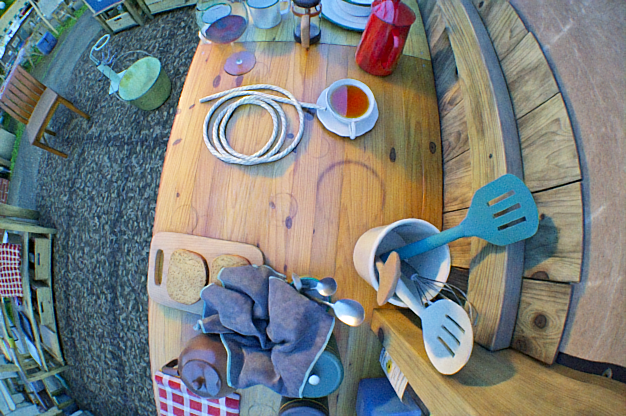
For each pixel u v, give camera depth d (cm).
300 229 50.3
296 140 51.4
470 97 33.7
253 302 44.1
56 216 146.3
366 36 44.9
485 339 25.1
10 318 132.4
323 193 51.0
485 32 28.9
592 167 14.2
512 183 21.3
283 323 36.0
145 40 163.3
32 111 111.6
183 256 46.7
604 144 10.8
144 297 137.3
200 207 51.4
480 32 28.9
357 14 54.7
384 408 34.3
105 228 143.5
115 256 141.0
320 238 49.9
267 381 35.6
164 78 137.9
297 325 35.3
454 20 34.2
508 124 26.7
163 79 136.7
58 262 141.3
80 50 170.8
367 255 36.7
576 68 12.3
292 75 54.6
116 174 148.0
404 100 53.2
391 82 53.8
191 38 160.3
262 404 45.7
